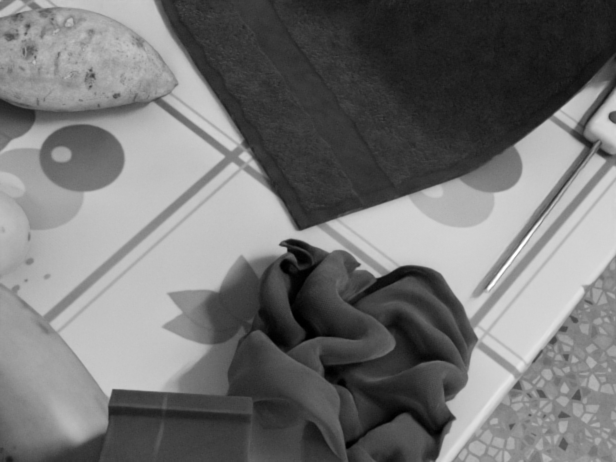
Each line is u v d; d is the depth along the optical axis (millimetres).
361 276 616
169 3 697
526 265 666
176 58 684
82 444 280
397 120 692
